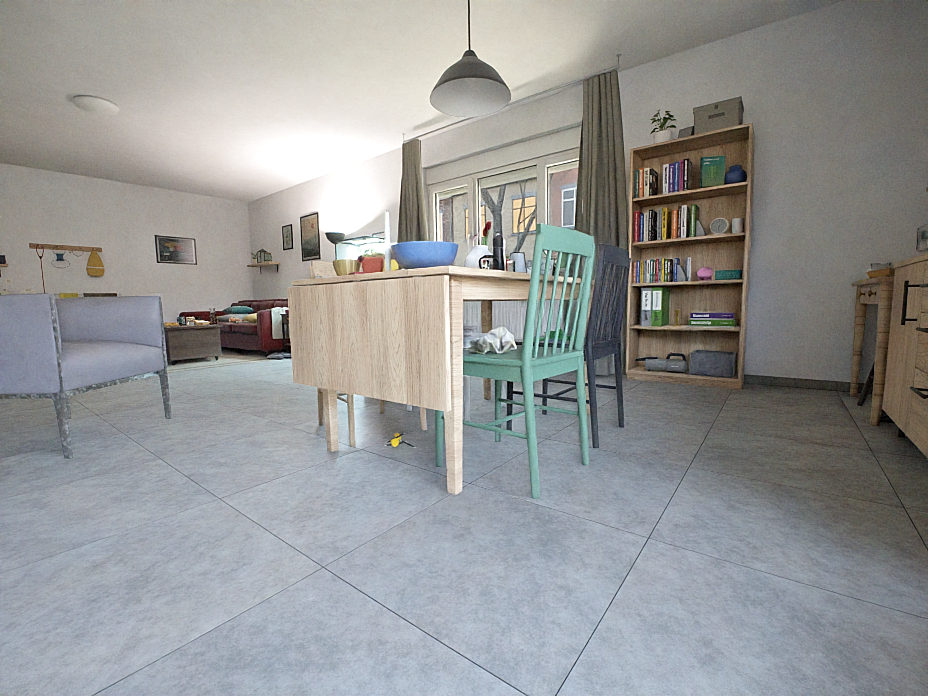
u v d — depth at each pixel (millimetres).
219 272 7306
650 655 736
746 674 686
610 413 2382
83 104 3627
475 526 1197
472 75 1734
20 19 2575
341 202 5927
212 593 920
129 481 1532
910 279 1602
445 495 1397
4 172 5121
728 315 2952
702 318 3052
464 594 912
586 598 890
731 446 1795
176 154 5111
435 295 1218
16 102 3628
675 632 786
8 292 5135
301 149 5103
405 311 1301
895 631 756
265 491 1444
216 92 3663
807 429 1996
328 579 969
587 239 1484
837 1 2575
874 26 2494
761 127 2921
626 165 3523
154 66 3213
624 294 2037
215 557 1057
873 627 769
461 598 899
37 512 1288
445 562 1029
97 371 1917
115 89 3521
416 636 795
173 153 5074
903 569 933
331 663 734
